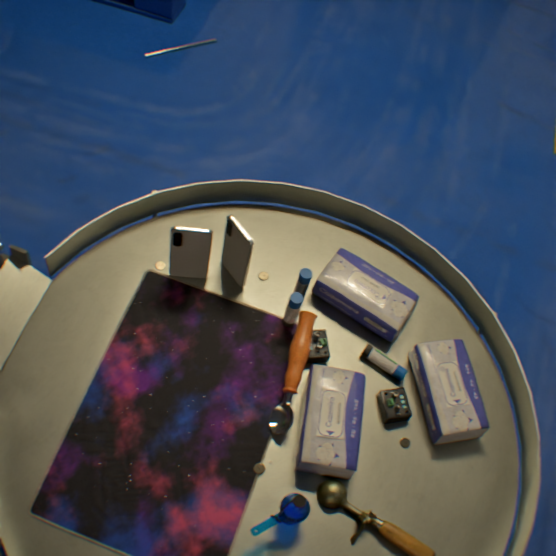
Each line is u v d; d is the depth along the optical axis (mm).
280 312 1386
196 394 1265
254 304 1386
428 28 3086
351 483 1221
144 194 2339
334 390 1243
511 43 3139
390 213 2458
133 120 2510
